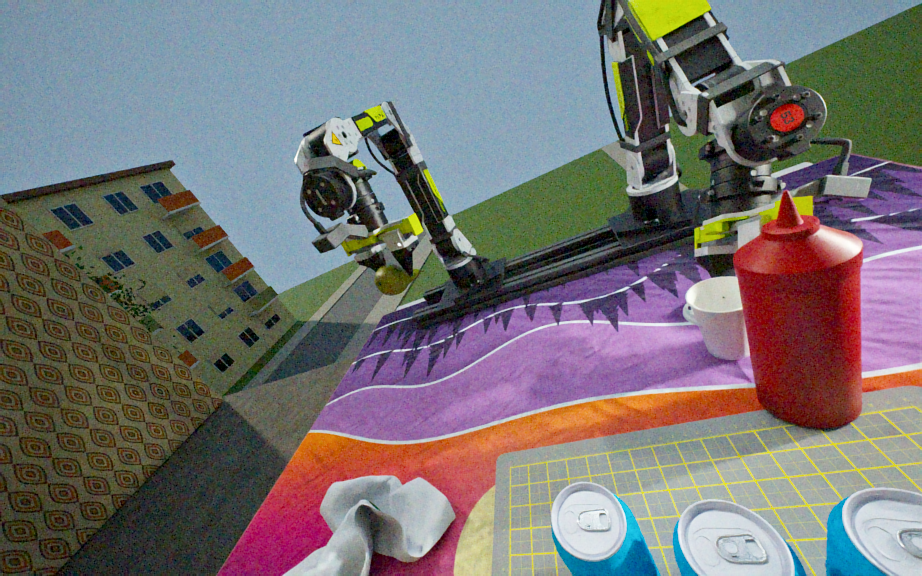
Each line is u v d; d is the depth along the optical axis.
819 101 0.312
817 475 0.301
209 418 3.580
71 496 2.613
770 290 0.286
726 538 0.208
